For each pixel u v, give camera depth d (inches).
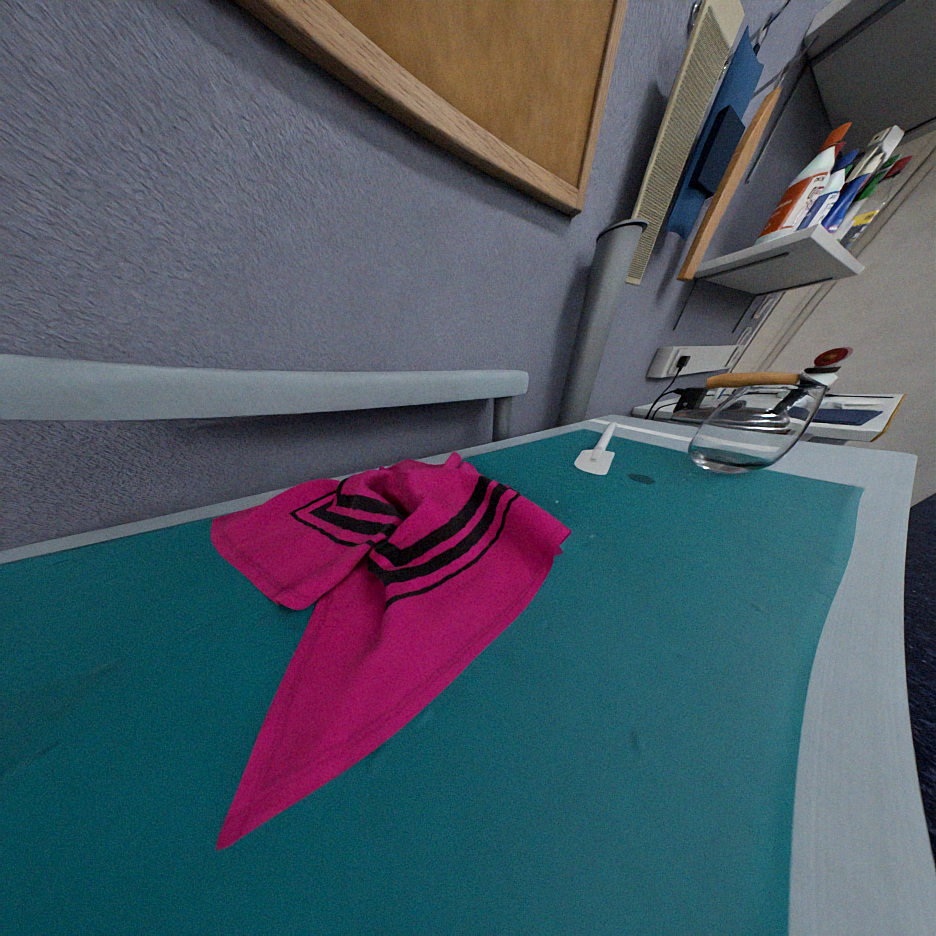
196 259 10.68
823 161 25.08
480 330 18.58
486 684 4.64
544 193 16.31
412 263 14.42
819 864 3.51
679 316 34.23
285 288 12.14
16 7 8.43
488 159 13.91
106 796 3.89
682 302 33.17
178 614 6.04
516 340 20.87
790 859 3.47
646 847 3.37
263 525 8.78
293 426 14.66
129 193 9.67
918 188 59.18
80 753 4.27
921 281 60.91
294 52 10.34
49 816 3.85
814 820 3.75
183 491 13.50
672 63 18.60
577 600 6.22
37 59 8.65
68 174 9.21
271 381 9.94
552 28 13.81
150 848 3.52
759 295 44.66
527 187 15.73
